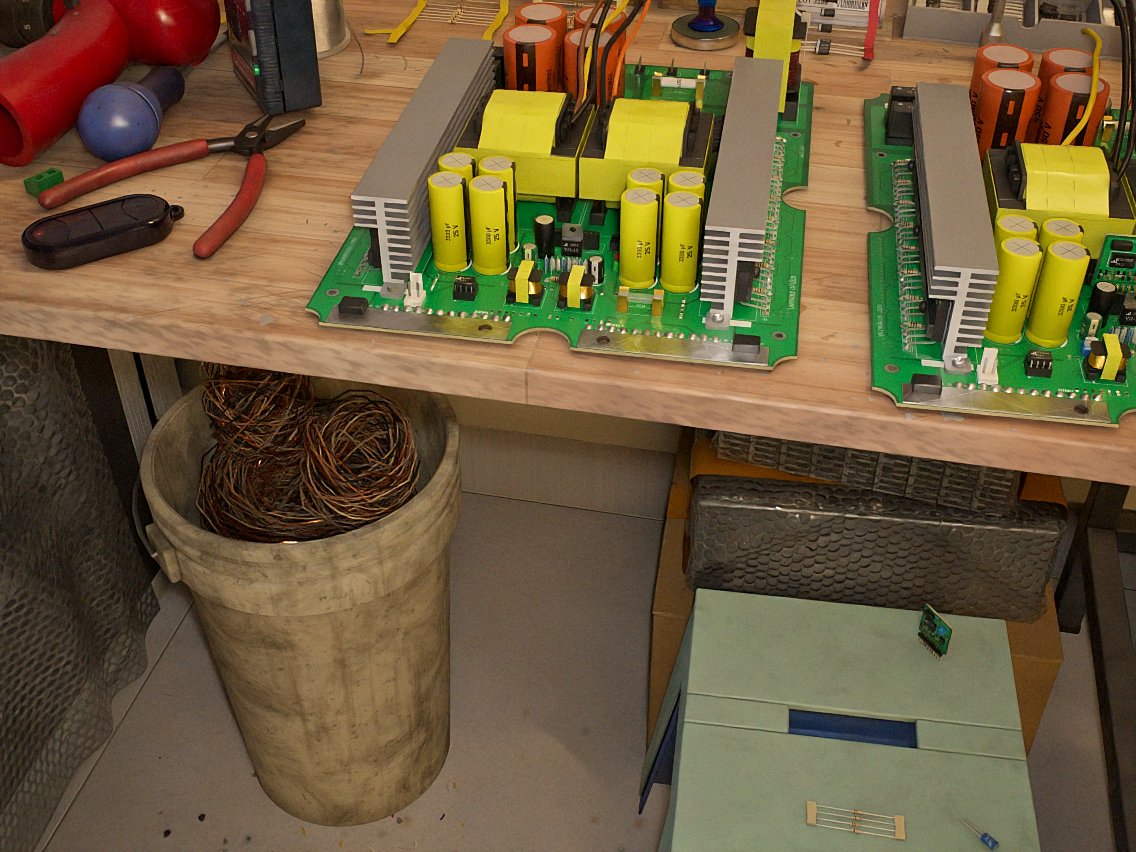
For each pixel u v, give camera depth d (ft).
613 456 5.050
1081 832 4.100
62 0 2.553
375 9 2.929
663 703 3.751
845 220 2.202
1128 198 1.984
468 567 5.007
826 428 1.820
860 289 2.037
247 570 3.261
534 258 2.038
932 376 1.815
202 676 4.588
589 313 1.961
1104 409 1.779
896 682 3.156
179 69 2.565
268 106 2.448
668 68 2.635
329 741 3.791
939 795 2.906
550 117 2.083
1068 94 2.158
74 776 4.261
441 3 2.957
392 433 3.376
